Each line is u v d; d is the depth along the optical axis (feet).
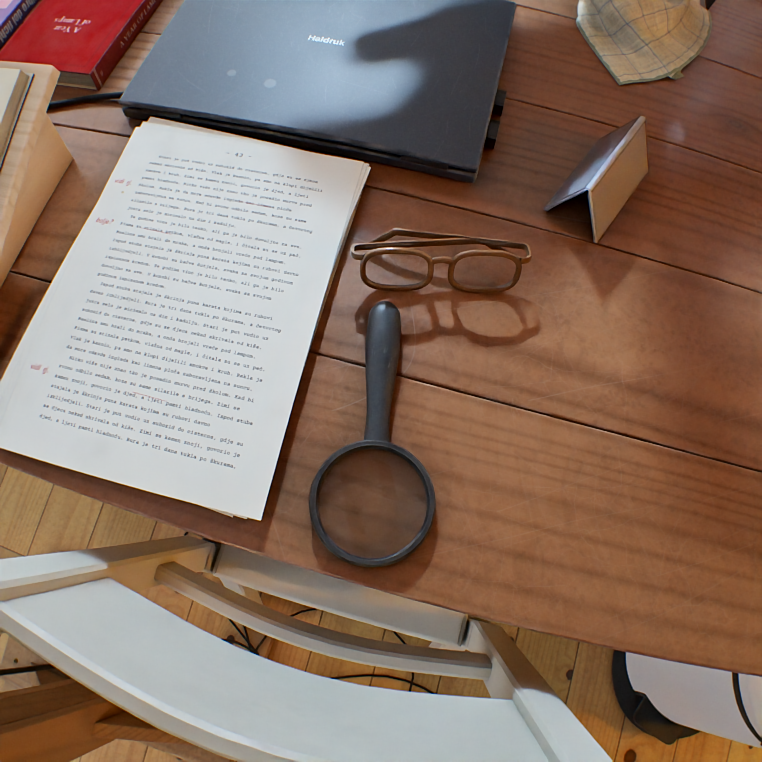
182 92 1.690
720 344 1.522
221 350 1.437
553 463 1.403
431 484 1.336
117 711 2.860
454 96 1.697
